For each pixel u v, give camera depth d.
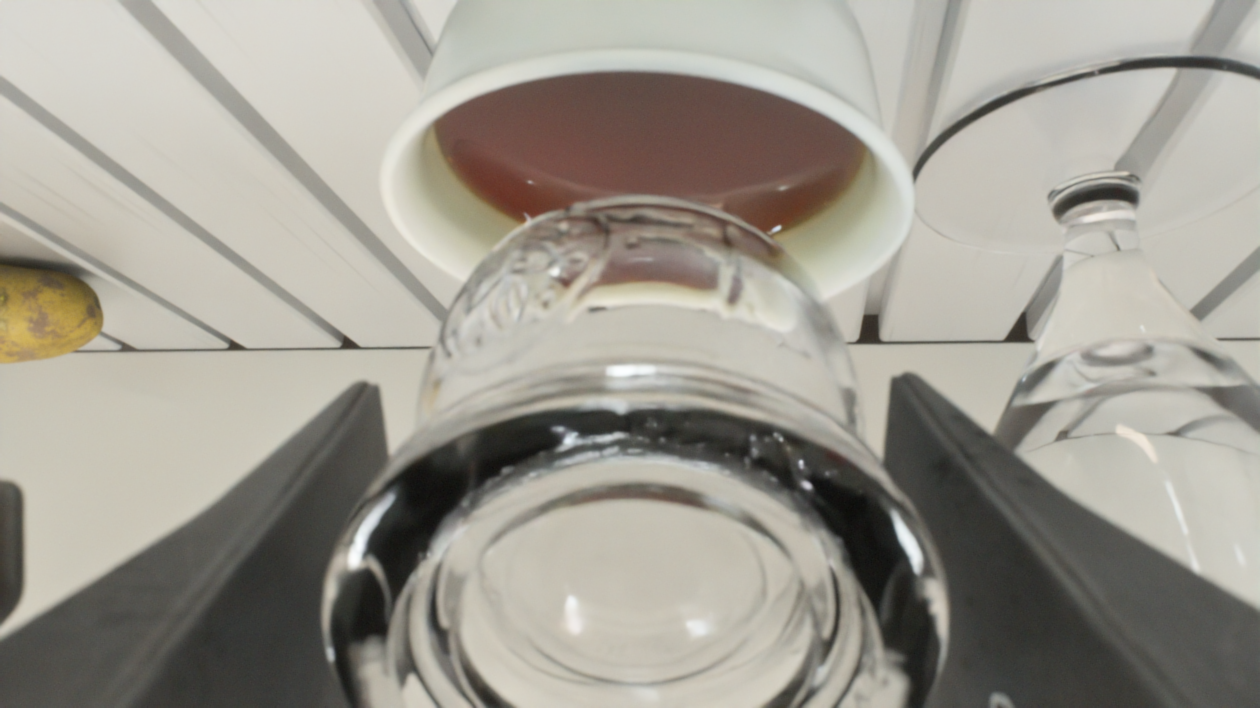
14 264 0.317
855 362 0.344
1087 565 0.063
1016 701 0.070
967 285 0.292
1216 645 0.055
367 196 0.256
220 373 0.392
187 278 0.321
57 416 0.399
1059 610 0.063
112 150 0.239
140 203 0.268
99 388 0.400
